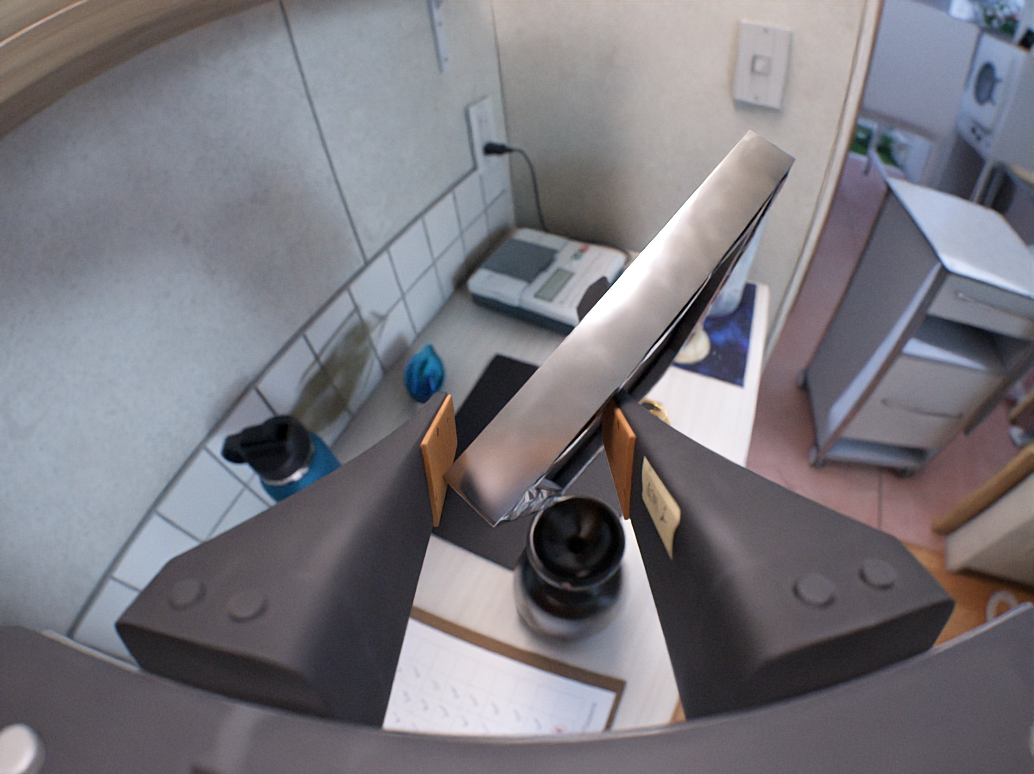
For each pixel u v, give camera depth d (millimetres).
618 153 694
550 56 611
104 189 239
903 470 1217
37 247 203
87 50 79
